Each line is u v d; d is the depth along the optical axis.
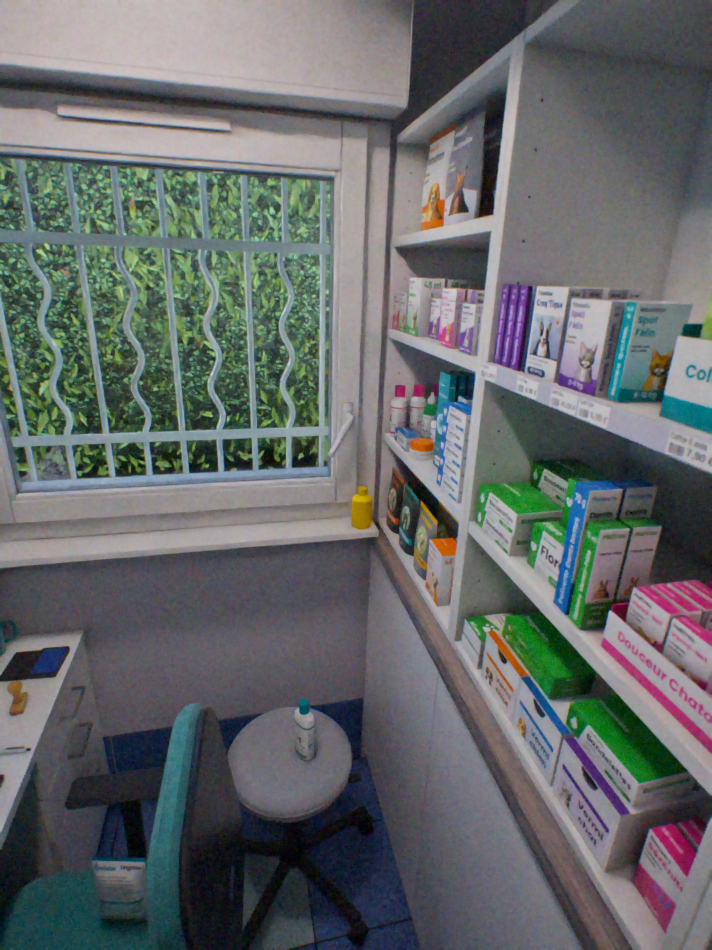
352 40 1.104
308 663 1.827
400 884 1.623
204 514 1.513
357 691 1.923
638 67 0.781
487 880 0.951
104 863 1.051
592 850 0.696
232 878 0.989
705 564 0.866
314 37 1.088
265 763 1.425
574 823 0.732
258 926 1.428
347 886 1.613
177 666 1.712
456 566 1.067
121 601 1.586
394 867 1.669
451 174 1.042
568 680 0.806
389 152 1.288
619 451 1.023
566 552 0.714
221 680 1.770
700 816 0.683
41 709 1.291
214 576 1.626
